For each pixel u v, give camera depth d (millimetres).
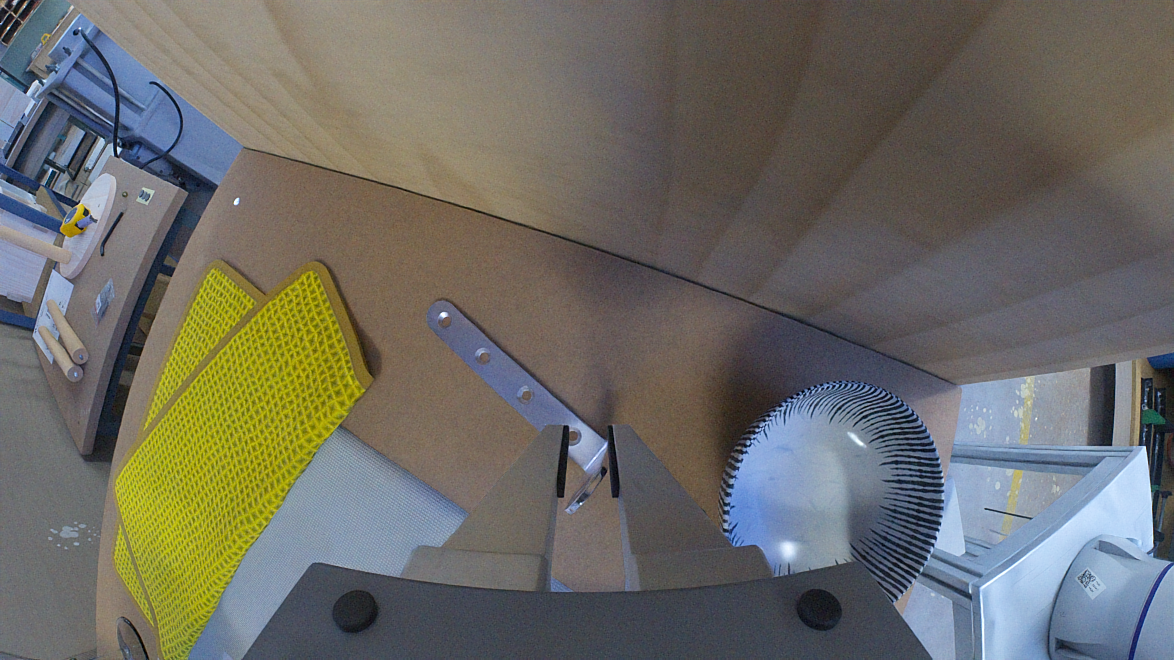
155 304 1040
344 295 205
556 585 160
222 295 210
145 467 178
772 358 182
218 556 153
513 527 73
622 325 191
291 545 168
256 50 112
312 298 202
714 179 111
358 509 173
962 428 863
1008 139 51
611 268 199
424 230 212
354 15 86
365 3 81
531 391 184
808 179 93
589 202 158
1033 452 447
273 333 196
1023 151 51
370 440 183
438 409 185
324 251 215
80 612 177
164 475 176
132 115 770
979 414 866
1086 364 92
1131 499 238
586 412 181
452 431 182
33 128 586
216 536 159
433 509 172
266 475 168
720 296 191
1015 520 765
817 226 111
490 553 63
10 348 375
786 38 59
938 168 68
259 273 215
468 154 153
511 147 136
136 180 526
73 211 459
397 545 168
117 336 437
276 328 197
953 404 167
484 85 105
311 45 103
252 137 223
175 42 113
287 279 207
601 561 162
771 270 151
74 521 270
